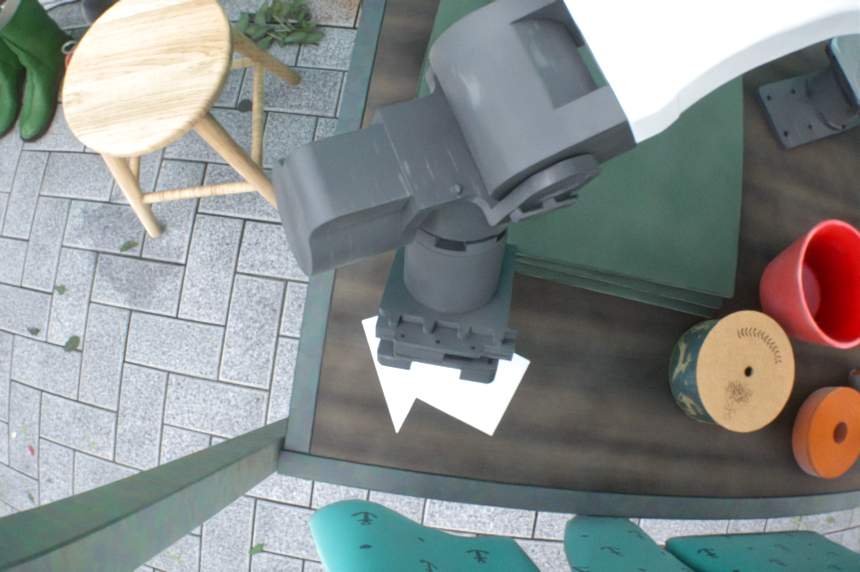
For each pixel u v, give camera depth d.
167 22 0.813
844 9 0.173
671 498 0.499
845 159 0.542
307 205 0.255
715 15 0.194
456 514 1.163
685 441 0.507
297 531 1.156
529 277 0.524
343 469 0.502
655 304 0.500
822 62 0.557
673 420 0.509
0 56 1.115
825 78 0.496
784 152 0.541
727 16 0.193
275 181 0.295
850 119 0.504
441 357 0.357
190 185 1.240
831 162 0.541
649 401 0.511
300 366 0.513
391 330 0.357
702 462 0.504
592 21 0.212
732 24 0.193
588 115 0.214
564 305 0.521
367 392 0.511
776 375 0.447
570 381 0.513
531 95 0.222
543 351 0.516
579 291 0.523
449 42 0.236
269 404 1.192
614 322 0.519
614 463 0.505
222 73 0.802
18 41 1.020
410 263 0.351
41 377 1.188
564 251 0.486
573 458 0.505
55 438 1.170
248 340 1.202
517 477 0.503
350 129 0.538
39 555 0.145
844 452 0.470
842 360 0.515
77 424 1.176
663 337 0.518
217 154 1.249
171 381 1.190
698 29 0.197
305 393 0.510
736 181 0.495
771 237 0.530
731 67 0.216
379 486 0.501
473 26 0.229
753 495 0.500
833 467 0.468
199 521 0.312
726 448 0.506
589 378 0.514
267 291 1.214
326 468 0.502
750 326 0.452
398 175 0.263
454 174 0.269
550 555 1.152
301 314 1.209
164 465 0.322
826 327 0.486
